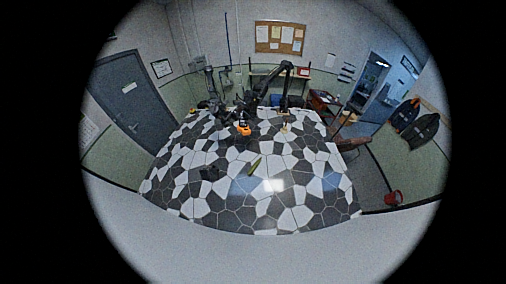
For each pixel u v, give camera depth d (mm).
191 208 412
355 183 1208
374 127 2387
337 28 855
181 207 401
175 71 1258
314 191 515
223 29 1001
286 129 843
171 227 202
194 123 963
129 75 457
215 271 81
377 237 99
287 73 736
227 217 411
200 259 104
